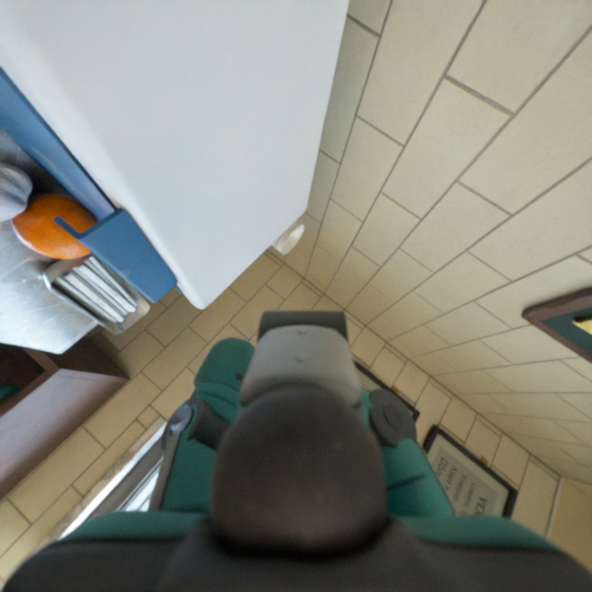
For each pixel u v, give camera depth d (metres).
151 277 0.249
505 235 0.432
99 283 0.467
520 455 0.907
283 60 0.207
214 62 0.163
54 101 0.120
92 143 0.139
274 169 0.297
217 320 0.945
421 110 0.380
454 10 0.298
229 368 0.124
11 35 0.100
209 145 0.200
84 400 0.703
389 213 0.549
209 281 0.342
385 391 0.106
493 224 0.431
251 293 0.998
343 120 0.465
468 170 0.397
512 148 0.348
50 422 0.649
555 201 0.361
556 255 0.408
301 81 0.240
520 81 0.304
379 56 0.367
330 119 0.479
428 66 0.342
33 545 0.688
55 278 0.384
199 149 0.194
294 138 0.290
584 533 0.850
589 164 0.318
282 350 0.052
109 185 0.163
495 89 0.320
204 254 0.291
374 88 0.398
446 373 0.882
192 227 0.245
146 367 0.861
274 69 0.205
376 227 0.601
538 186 0.360
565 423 0.685
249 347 0.136
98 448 0.770
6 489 0.689
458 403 0.944
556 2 0.256
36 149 0.230
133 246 0.207
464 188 0.419
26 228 0.299
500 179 0.380
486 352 0.673
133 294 0.582
